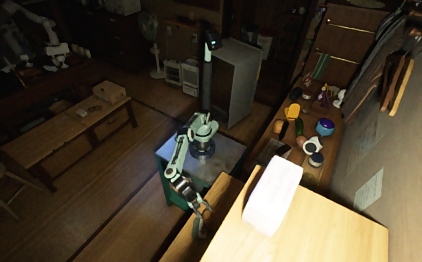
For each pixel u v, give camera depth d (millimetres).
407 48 911
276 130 1287
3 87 1836
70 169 2158
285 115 1438
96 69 3515
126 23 2882
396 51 829
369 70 953
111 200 1940
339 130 1350
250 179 531
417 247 365
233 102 2331
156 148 2378
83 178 2089
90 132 2053
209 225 901
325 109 1434
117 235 1731
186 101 2972
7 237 1707
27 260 1600
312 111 1474
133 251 1653
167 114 2775
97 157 2272
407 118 608
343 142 1238
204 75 1132
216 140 1495
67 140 1868
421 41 796
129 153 2321
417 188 431
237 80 2148
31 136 1881
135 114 2763
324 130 1267
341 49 1527
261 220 404
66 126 1978
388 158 605
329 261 408
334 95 1592
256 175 539
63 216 1827
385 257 417
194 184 1793
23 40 2841
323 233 444
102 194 1978
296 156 1197
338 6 1392
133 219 1825
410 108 620
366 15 1351
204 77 1141
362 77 1008
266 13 3730
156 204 1925
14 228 1754
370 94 959
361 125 1031
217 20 2594
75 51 2338
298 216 468
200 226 942
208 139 1282
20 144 1815
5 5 1825
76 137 1939
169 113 2790
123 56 3314
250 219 427
